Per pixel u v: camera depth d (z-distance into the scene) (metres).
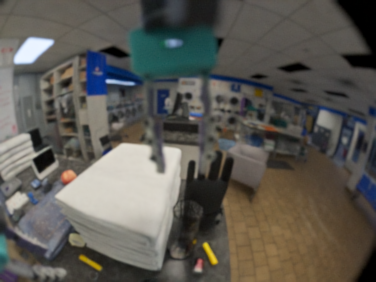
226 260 0.284
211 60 0.093
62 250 0.258
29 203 0.384
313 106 4.616
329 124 3.489
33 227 0.253
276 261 0.811
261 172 1.598
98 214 0.194
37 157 0.559
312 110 4.782
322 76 1.249
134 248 0.217
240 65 3.275
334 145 3.163
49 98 2.295
